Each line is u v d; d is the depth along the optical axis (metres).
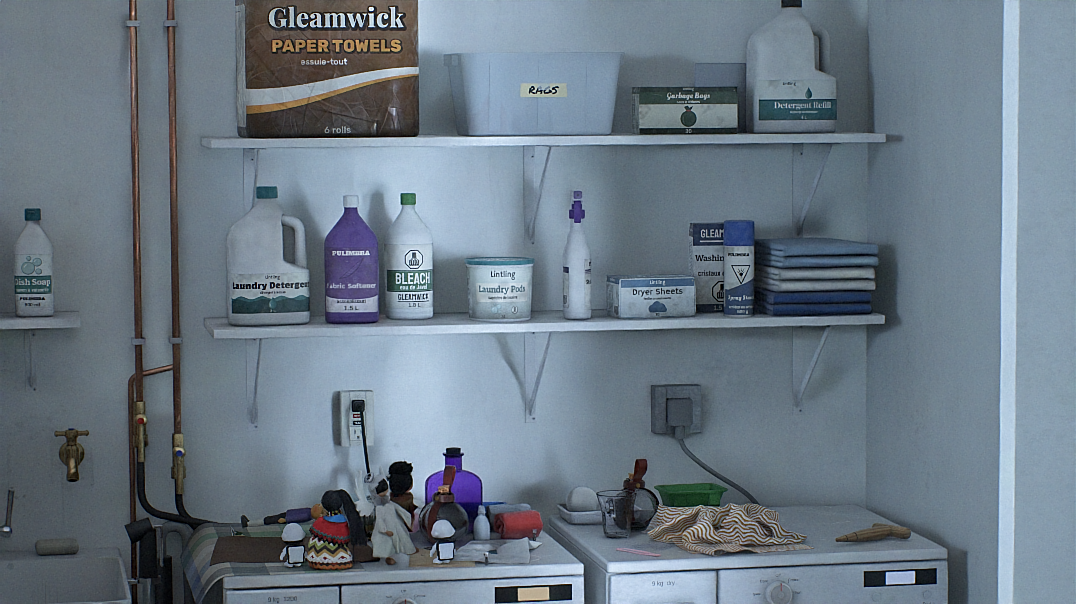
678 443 5.687
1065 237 2.421
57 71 5.368
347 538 4.889
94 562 5.341
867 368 5.749
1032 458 2.433
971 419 5.118
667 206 5.640
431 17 5.508
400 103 5.246
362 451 5.554
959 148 5.153
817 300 5.429
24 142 5.367
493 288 5.324
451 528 4.919
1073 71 2.410
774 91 5.442
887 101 5.578
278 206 5.275
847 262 5.442
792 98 5.450
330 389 5.530
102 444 5.447
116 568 5.335
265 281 5.246
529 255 5.590
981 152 5.034
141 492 5.424
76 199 5.396
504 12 5.538
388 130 5.244
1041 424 2.432
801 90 5.455
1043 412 2.431
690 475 5.698
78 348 5.421
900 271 5.518
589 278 5.363
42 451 5.424
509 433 5.613
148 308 5.443
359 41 5.216
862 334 5.748
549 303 5.607
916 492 5.446
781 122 5.449
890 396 5.599
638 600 4.966
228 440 5.497
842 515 5.483
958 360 5.183
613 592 4.955
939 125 5.263
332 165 5.493
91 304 5.419
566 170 5.591
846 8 5.682
